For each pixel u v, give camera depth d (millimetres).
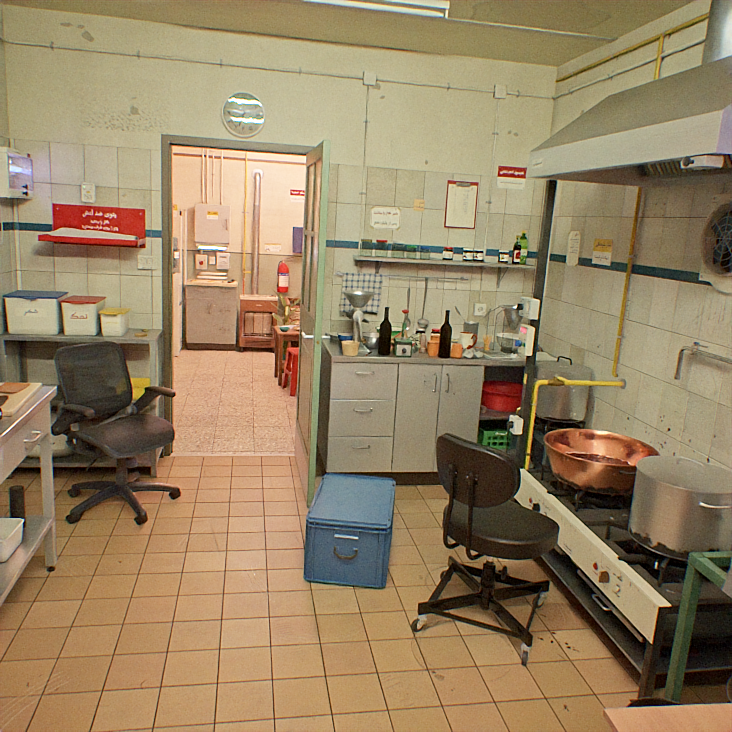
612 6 3283
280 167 8180
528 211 4729
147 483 3865
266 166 8149
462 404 4262
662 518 2537
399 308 4720
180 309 7789
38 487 4012
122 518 3681
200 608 2892
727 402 2873
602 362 3888
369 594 3082
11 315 3953
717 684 2606
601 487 3103
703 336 3034
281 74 4244
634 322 3575
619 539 2863
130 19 4028
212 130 4246
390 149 4466
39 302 3966
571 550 2965
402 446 4253
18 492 2889
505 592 2958
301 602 2985
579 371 3791
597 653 2752
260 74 4223
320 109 4332
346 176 4455
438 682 2517
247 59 4190
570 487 3319
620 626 2725
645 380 3466
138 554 3310
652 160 2271
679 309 3206
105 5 3788
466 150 4557
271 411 5868
